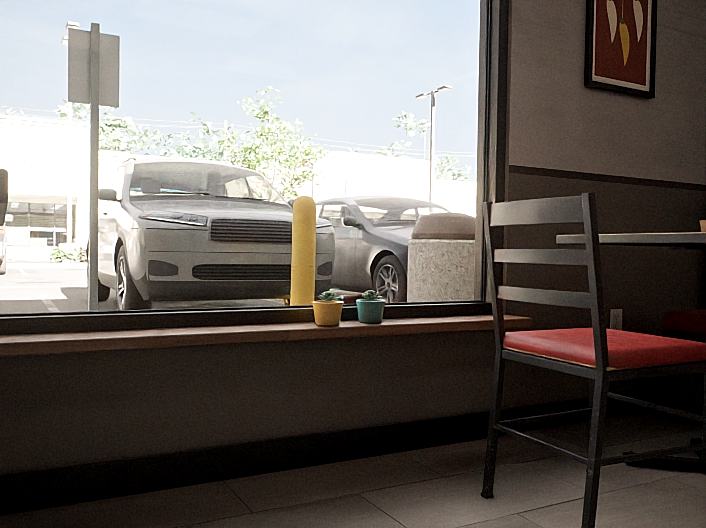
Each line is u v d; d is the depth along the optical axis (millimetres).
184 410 1855
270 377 1978
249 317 1959
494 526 1615
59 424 1699
